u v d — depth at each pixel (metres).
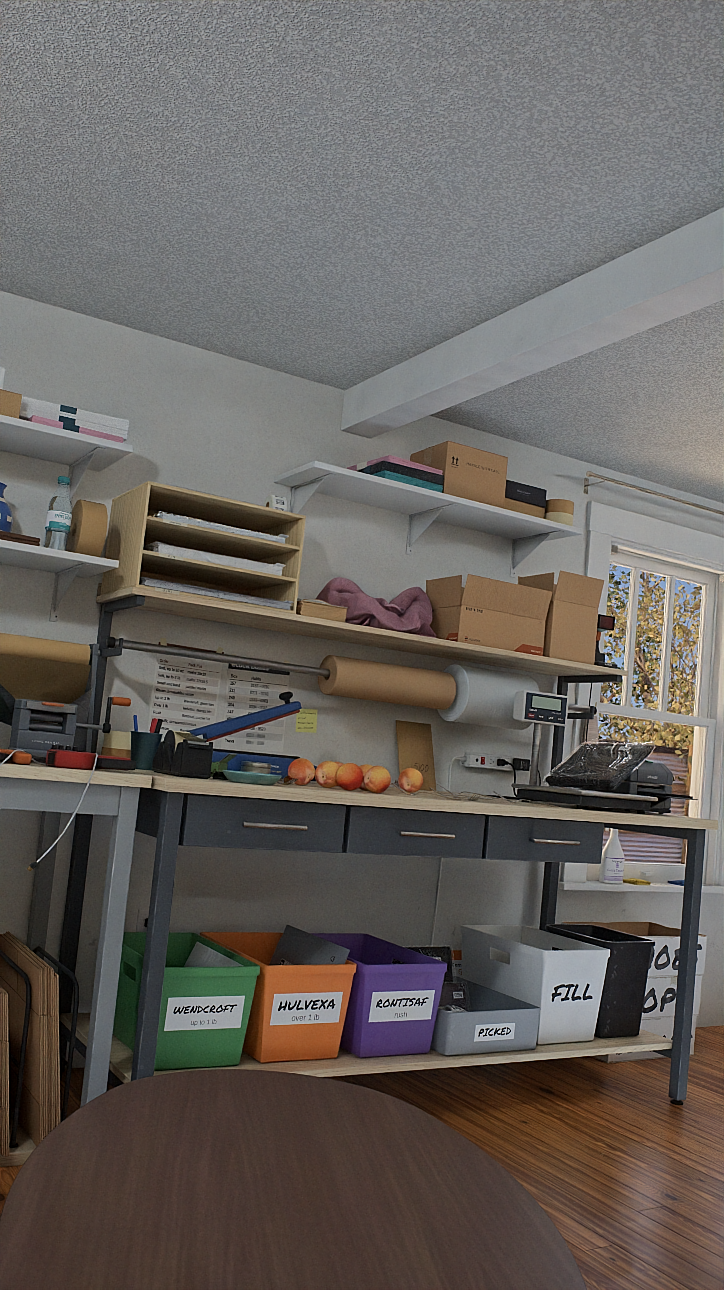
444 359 3.090
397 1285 1.132
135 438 3.225
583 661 3.660
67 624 3.099
